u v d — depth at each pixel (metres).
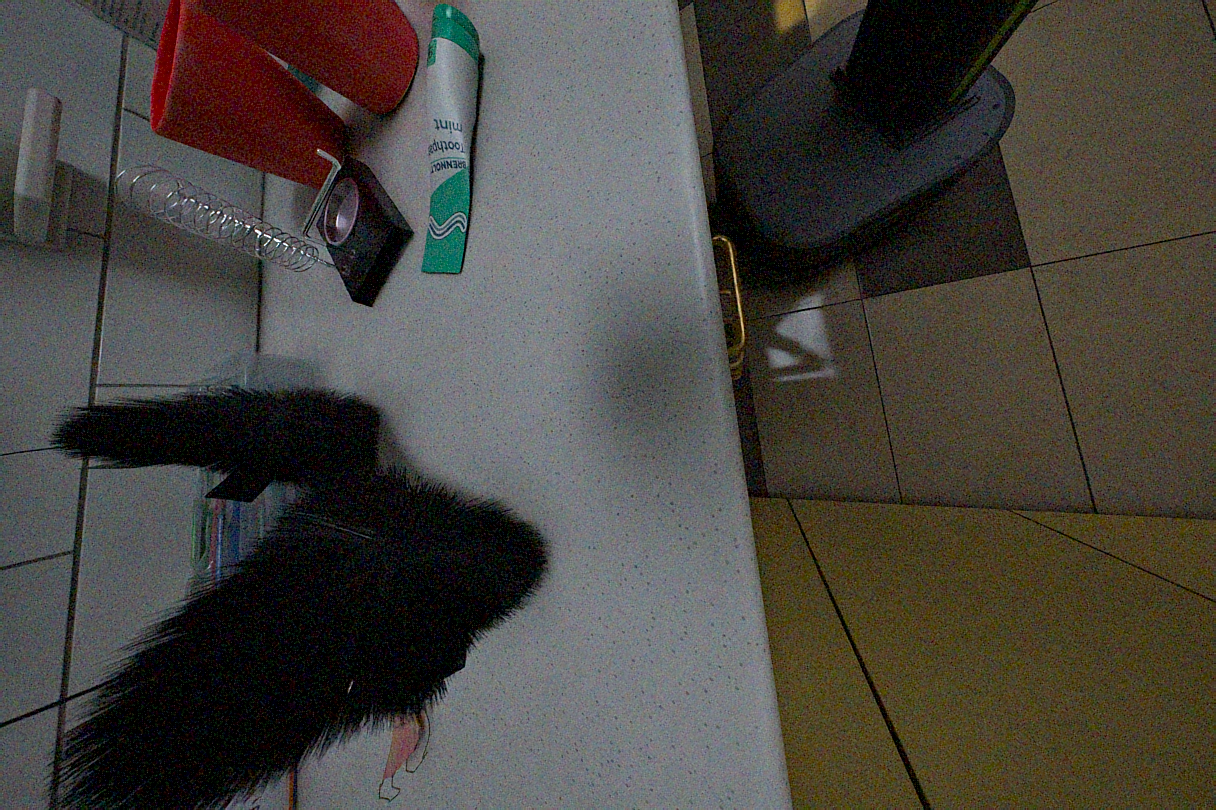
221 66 0.206
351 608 0.093
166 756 0.062
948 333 0.695
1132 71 0.596
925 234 0.723
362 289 0.252
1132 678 0.255
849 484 0.762
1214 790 0.186
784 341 0.845
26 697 0.226
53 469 0.246
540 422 0.161
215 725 0.068
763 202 0.666
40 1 0.267
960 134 0.528
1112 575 0.375
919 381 0.713
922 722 0.237
